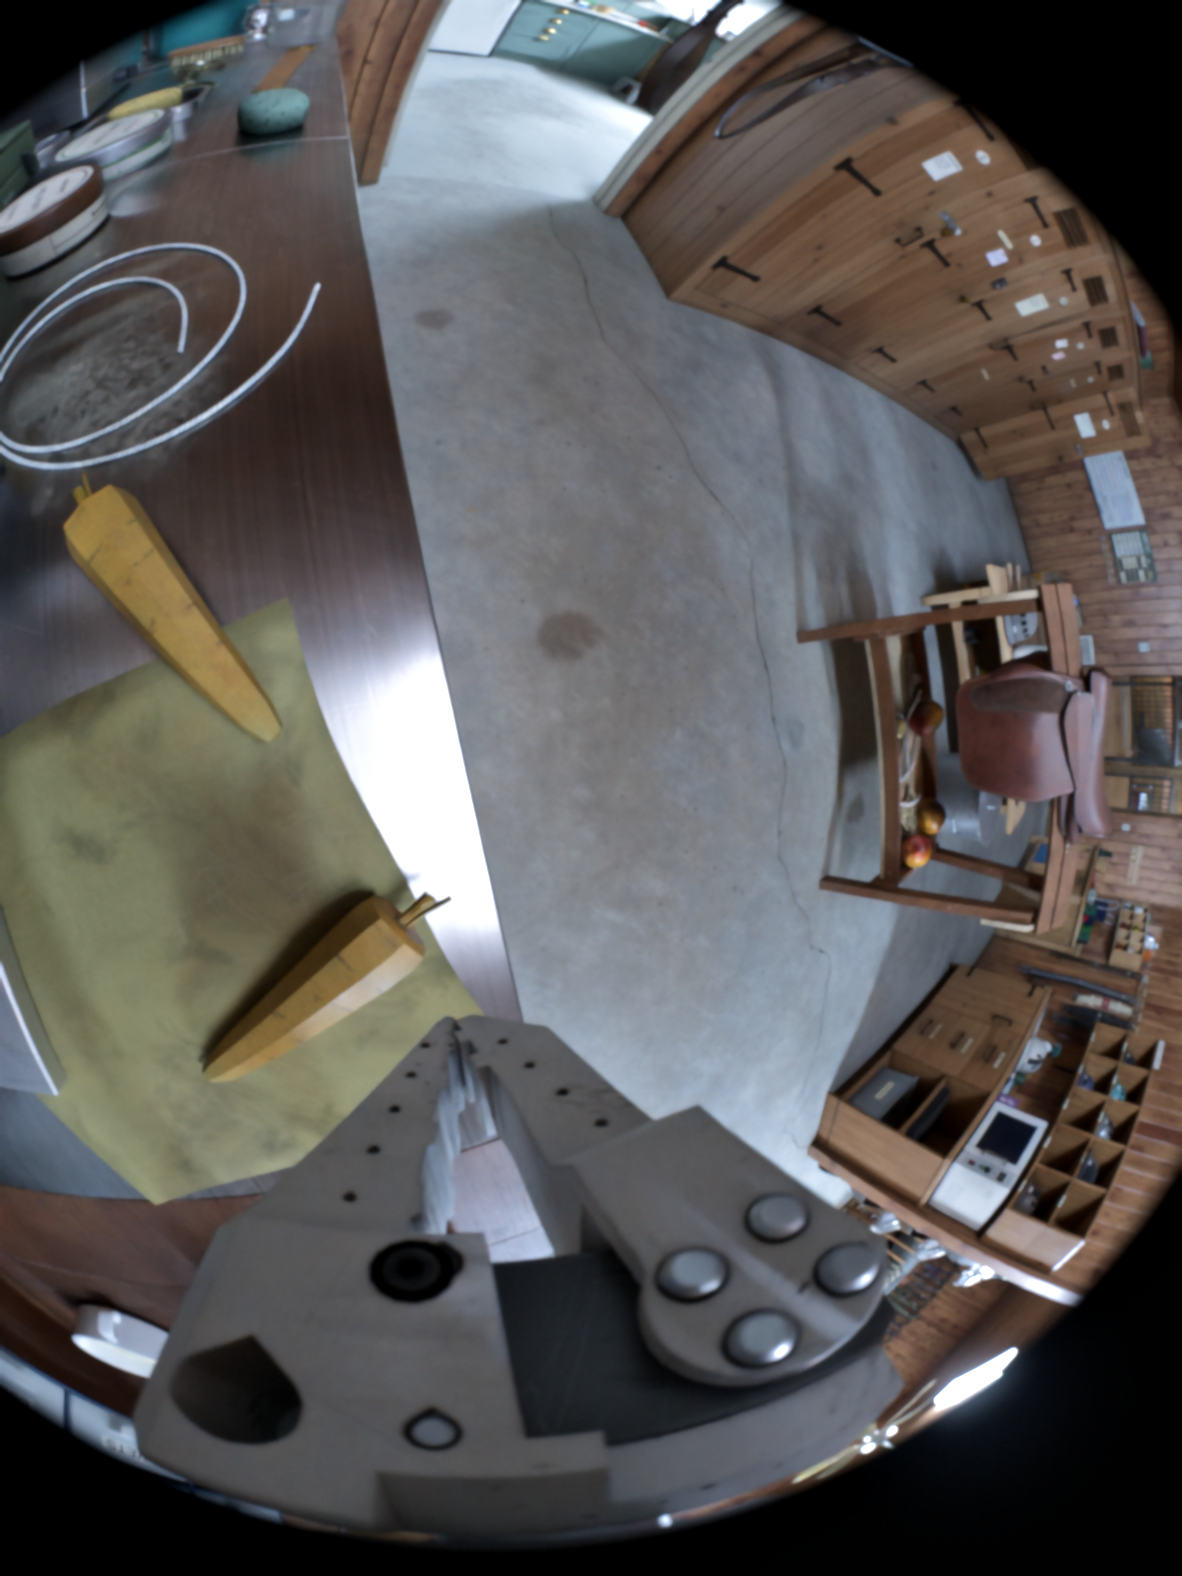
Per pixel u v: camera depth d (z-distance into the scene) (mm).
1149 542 1279
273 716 167
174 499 160
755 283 1128
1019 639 1384
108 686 156
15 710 142
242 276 152
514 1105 63
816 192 564
